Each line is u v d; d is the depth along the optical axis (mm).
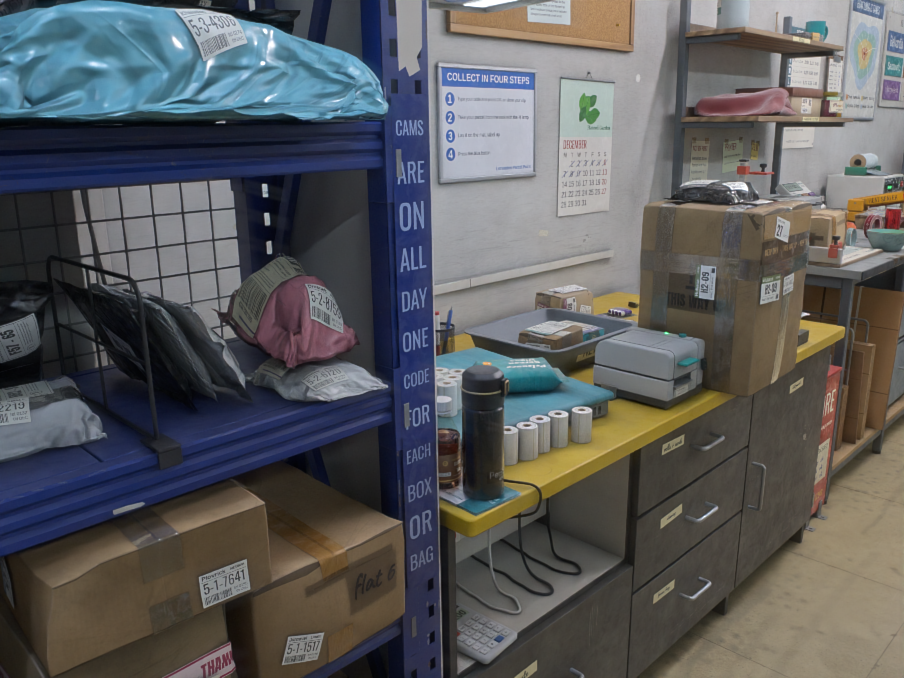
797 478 2336
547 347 1889
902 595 2227
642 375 1673
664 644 1869
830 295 3165
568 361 1891
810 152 3976
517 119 2332
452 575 1272
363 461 1332
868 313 3068
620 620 1683
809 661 1962
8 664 870
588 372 1917
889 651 1988
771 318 1716
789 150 3784
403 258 1065
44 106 657
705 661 1975
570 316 2222
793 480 2314
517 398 1576
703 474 1867
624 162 2785
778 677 1907
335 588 1028
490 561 1576
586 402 1562
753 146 3493
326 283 1305
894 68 4653
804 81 3765
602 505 1698
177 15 739
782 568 2386
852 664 1945
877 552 2459
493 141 2275
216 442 915
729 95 2949
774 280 1685
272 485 1218
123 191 1550
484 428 1220
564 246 2619
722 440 1805
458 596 1558
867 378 2929
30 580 799
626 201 2838
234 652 1001
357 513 1127
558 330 1938
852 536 2561
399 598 1128
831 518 2683
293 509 1138
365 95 884
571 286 2444
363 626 1078
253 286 1081
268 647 969
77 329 1215
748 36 2779
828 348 2329
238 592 905
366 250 1212
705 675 1923
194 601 873
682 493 1787
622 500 1656
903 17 4635
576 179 2596
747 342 1688
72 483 801
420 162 1056
